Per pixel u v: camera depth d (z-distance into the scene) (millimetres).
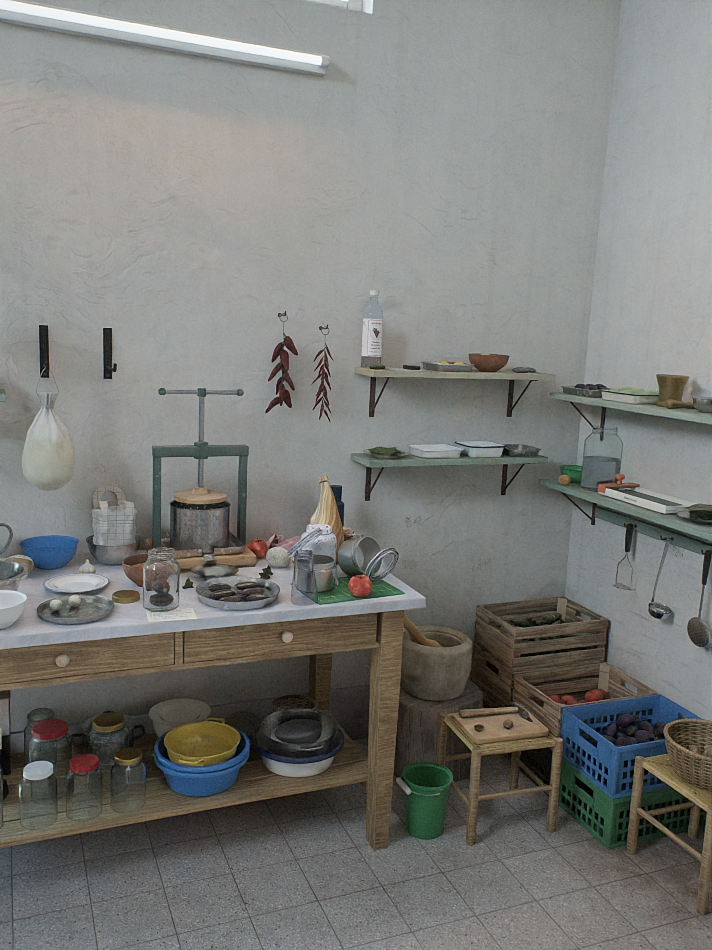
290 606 2518
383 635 2674
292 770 2785
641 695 3237
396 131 3155
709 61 3001
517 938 2443
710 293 3013
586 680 3506
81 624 2302
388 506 3418
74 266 2821
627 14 3377
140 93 2806
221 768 2630
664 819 2956
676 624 3203
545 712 3183
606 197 3508
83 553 2971
